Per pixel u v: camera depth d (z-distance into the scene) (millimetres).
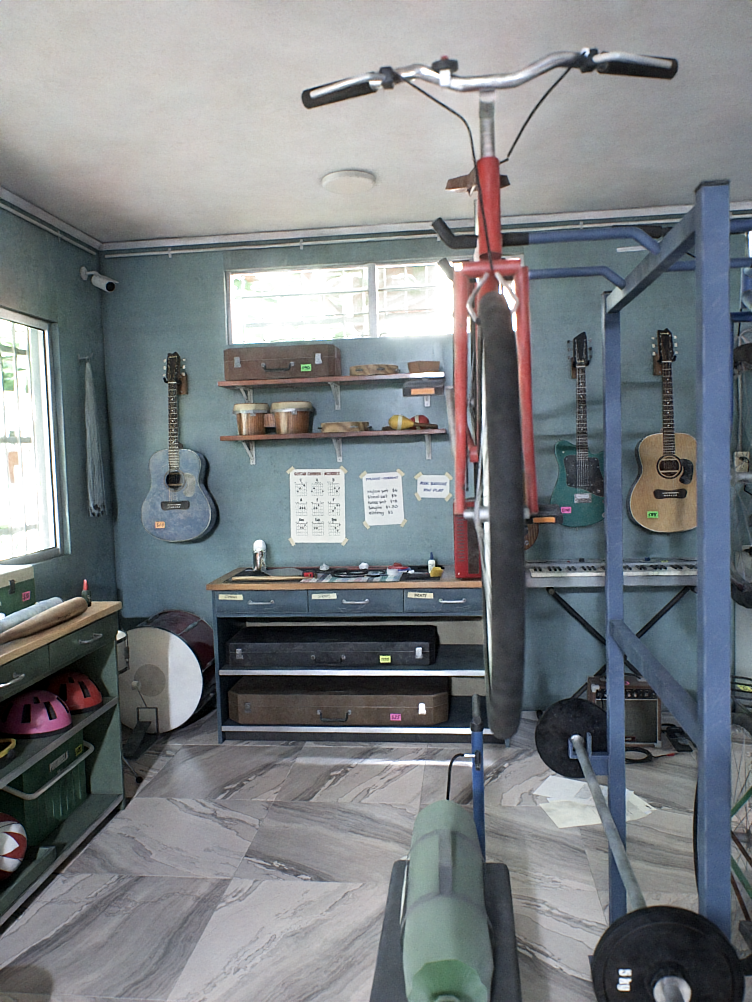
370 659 3895
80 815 3041
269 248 4279
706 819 1236
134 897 2590
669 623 4166
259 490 4375
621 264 4073
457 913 1420
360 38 2279
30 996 2125
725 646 1215
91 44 2264
